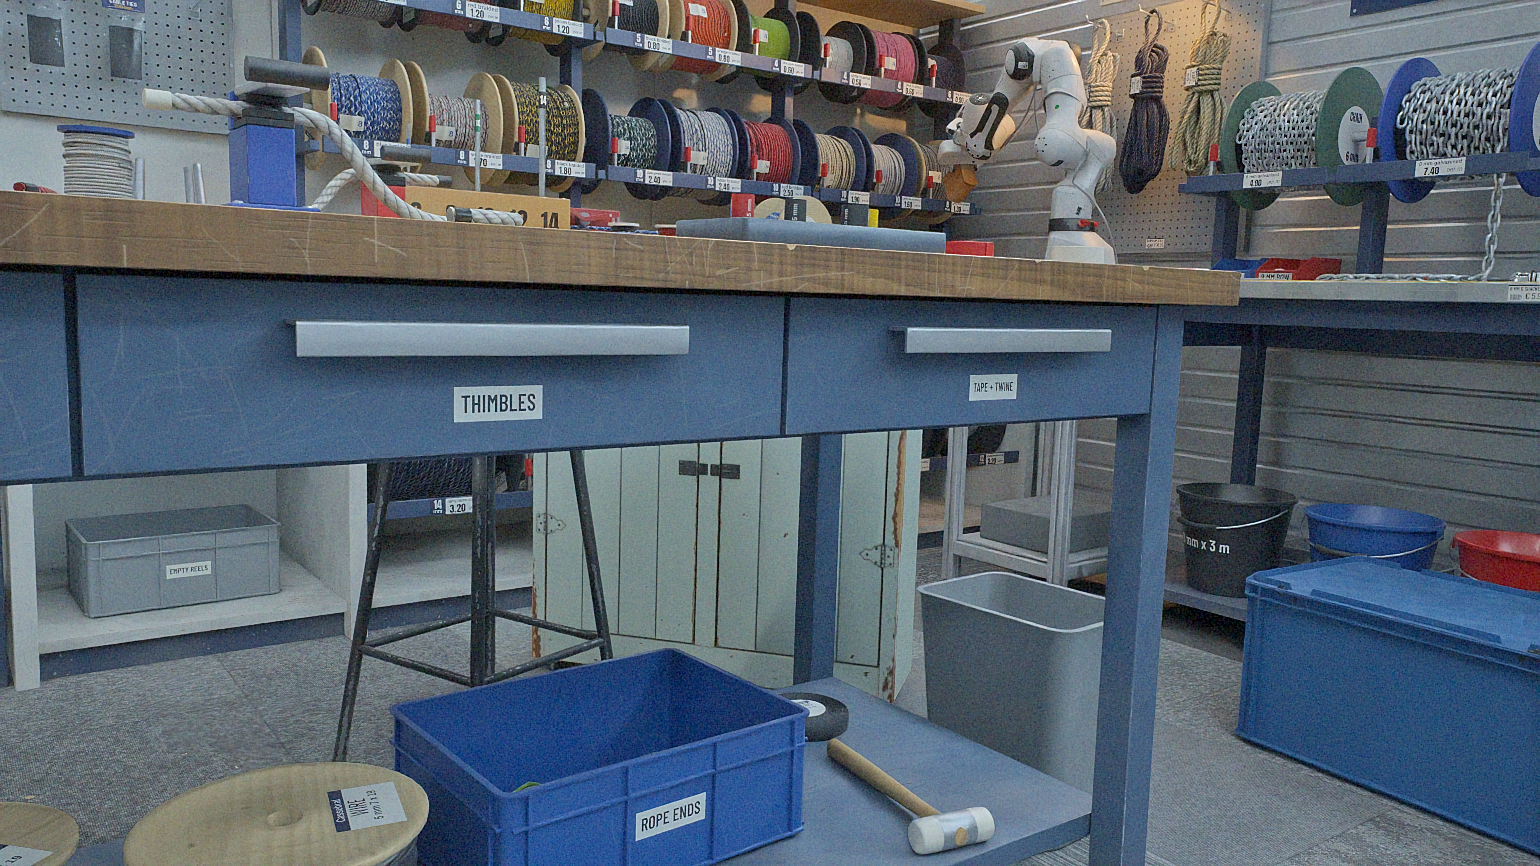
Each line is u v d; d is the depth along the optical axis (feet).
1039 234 13.132
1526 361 8.948
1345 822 6.242
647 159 11.399
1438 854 5.925
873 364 3.542
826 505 6.154
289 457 2.552
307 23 10.210
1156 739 7.309
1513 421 9.315
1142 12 11.788
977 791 4.906
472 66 11.119
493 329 2.701
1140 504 4.468
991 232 13.700
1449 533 9.737
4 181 9.064
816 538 6.141
